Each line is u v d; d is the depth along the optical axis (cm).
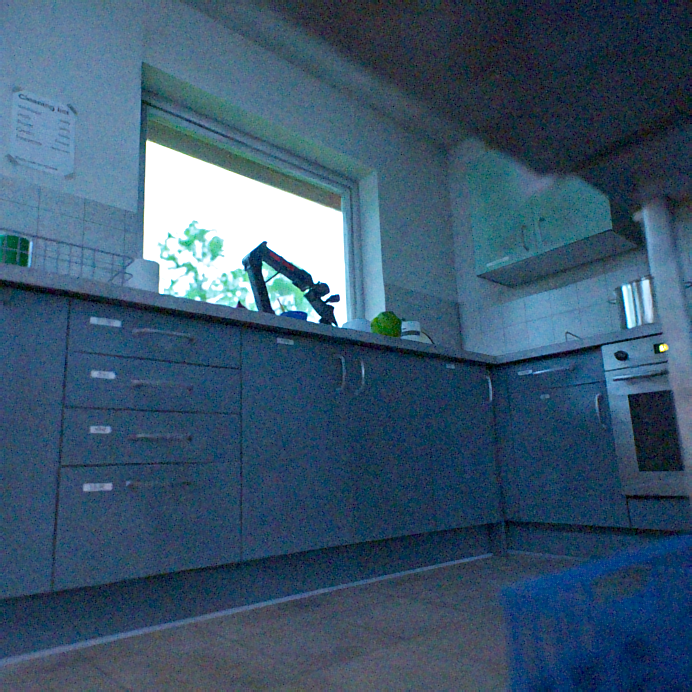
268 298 217.4
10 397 125.2
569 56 41.6
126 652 126.6
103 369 139.7
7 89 192.2
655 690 46.4
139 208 235.4
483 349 330.0
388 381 208.5
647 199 97.1
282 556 172.2
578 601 41.9
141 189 237.6
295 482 172.4
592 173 88.0
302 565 176.5
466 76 43.3
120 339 143.9
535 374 236.8
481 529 240.3
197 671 112.7
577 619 41.6
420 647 122.9
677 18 38.3
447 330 334.9
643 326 205.2
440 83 43.9
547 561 224.6
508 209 289.0
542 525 238.6
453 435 228.6
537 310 305.3
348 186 323.5
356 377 197.8
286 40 271.4
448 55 41.0
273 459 168.5
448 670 108.8
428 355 227.1
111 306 143.9
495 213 295.0
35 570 122.7
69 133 203.6
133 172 217.8
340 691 100.2
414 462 210.1
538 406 238.2
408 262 322.6
